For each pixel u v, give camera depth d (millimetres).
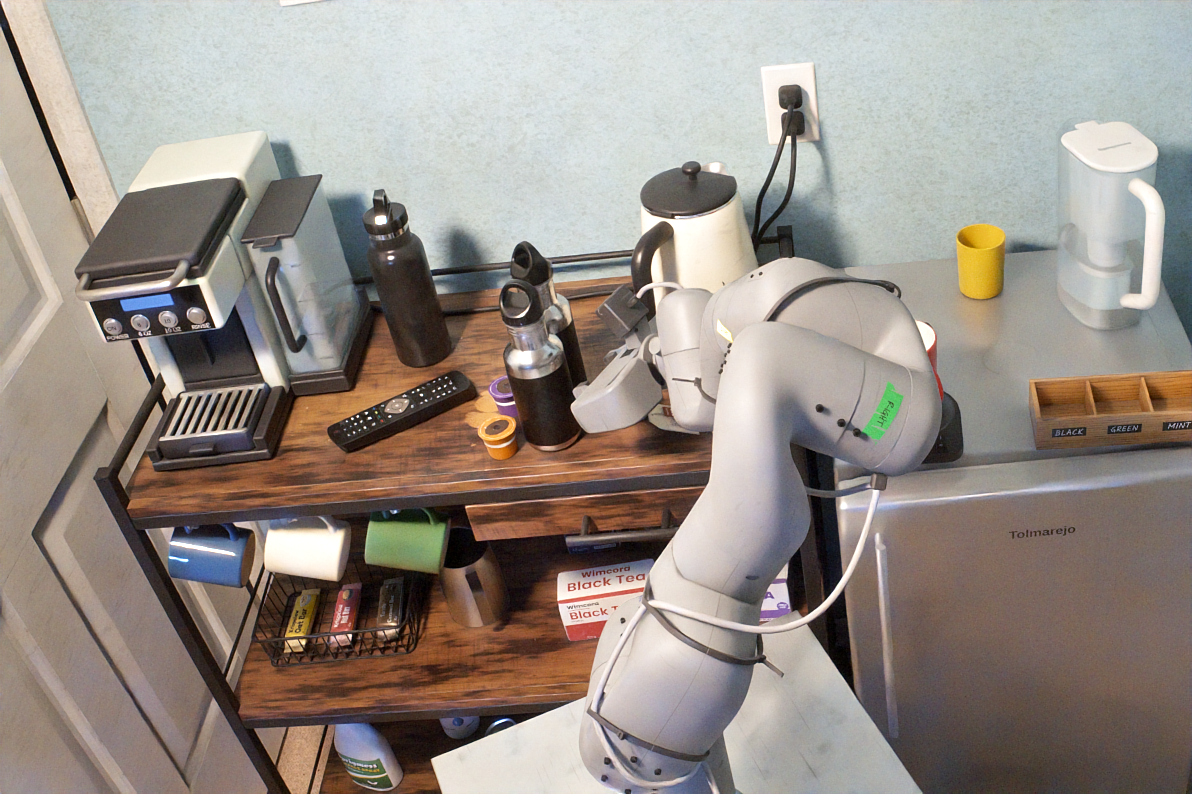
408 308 1650
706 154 1795
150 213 1487
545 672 1798
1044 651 1672
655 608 984
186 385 1616
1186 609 1646
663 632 973
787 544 990
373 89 1694
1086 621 1644
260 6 1608
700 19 1677
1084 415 1582
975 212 1883
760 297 1064
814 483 2079
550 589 1924
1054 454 1557
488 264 1820
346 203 1793
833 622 2295
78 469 1724
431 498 1538
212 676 1701
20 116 1611
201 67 1649
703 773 1169
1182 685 1739
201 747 1982
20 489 1561
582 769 1362
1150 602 1632
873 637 1631
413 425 1611
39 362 1630
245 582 1639
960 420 1569
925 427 1001
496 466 1545
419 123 1730
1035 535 1544
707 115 1760
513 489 1538
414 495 1535
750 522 968
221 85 1668
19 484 1560
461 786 1349
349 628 1841
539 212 1828
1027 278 1831
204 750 1983
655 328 1514
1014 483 1509
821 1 1675
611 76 1714
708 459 1535
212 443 1543
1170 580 1611
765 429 941
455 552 1884
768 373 948
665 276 1607
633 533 1537
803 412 967
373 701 1766
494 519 1562
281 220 1558
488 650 1834
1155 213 1553
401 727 2141
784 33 1698
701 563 1004
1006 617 1627
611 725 999
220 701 1733
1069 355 1687
